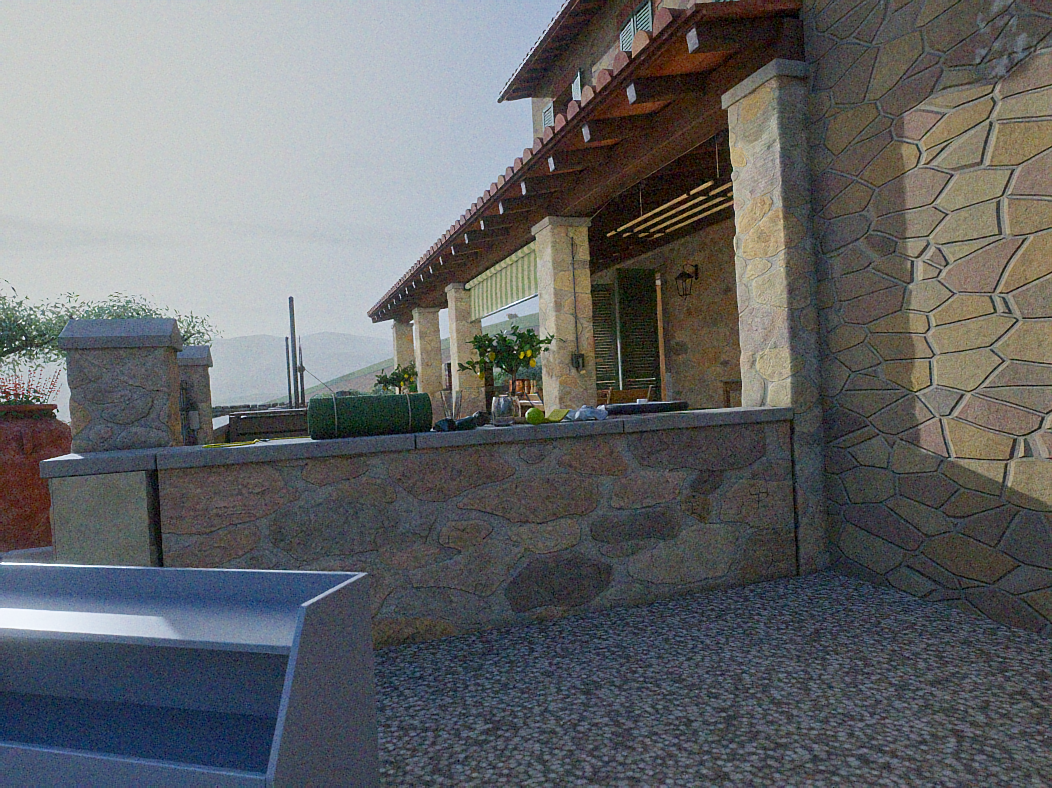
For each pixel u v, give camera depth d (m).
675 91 3.586
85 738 1.241
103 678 1.399
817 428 3.113
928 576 2.650
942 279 2.526
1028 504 2.278
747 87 3.208
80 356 2.480
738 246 3.371
